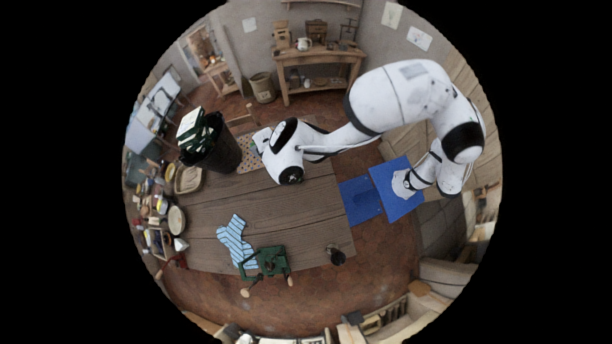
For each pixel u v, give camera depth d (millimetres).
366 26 844
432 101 103
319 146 265
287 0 447
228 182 633
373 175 651
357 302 940
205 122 415
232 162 590
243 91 1699
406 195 571
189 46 1332
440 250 1069
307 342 546
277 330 749
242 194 619
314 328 792
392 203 599
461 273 320
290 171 285
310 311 909
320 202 609
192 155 477
